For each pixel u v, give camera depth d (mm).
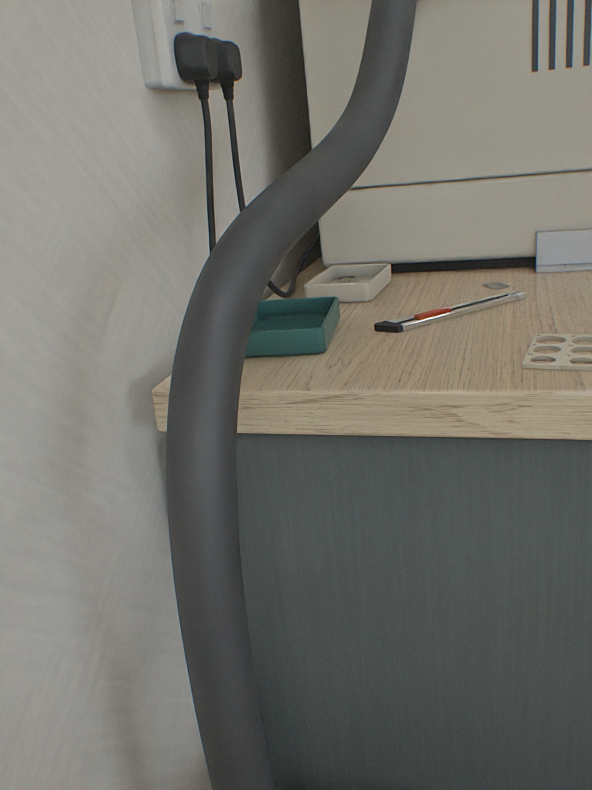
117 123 554
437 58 752
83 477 511
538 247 787
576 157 750
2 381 430
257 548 588
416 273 839
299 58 1024
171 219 642
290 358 577
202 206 706
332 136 521
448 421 484
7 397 434
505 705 577
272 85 910
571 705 560
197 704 408
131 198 575
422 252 826
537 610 539
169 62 581
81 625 509
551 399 460
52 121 476
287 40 970
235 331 390
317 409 507
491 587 543
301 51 1033
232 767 413
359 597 578
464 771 612
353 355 568
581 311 621
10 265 437
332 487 549
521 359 520
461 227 805
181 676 662
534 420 468
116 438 553
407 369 524
